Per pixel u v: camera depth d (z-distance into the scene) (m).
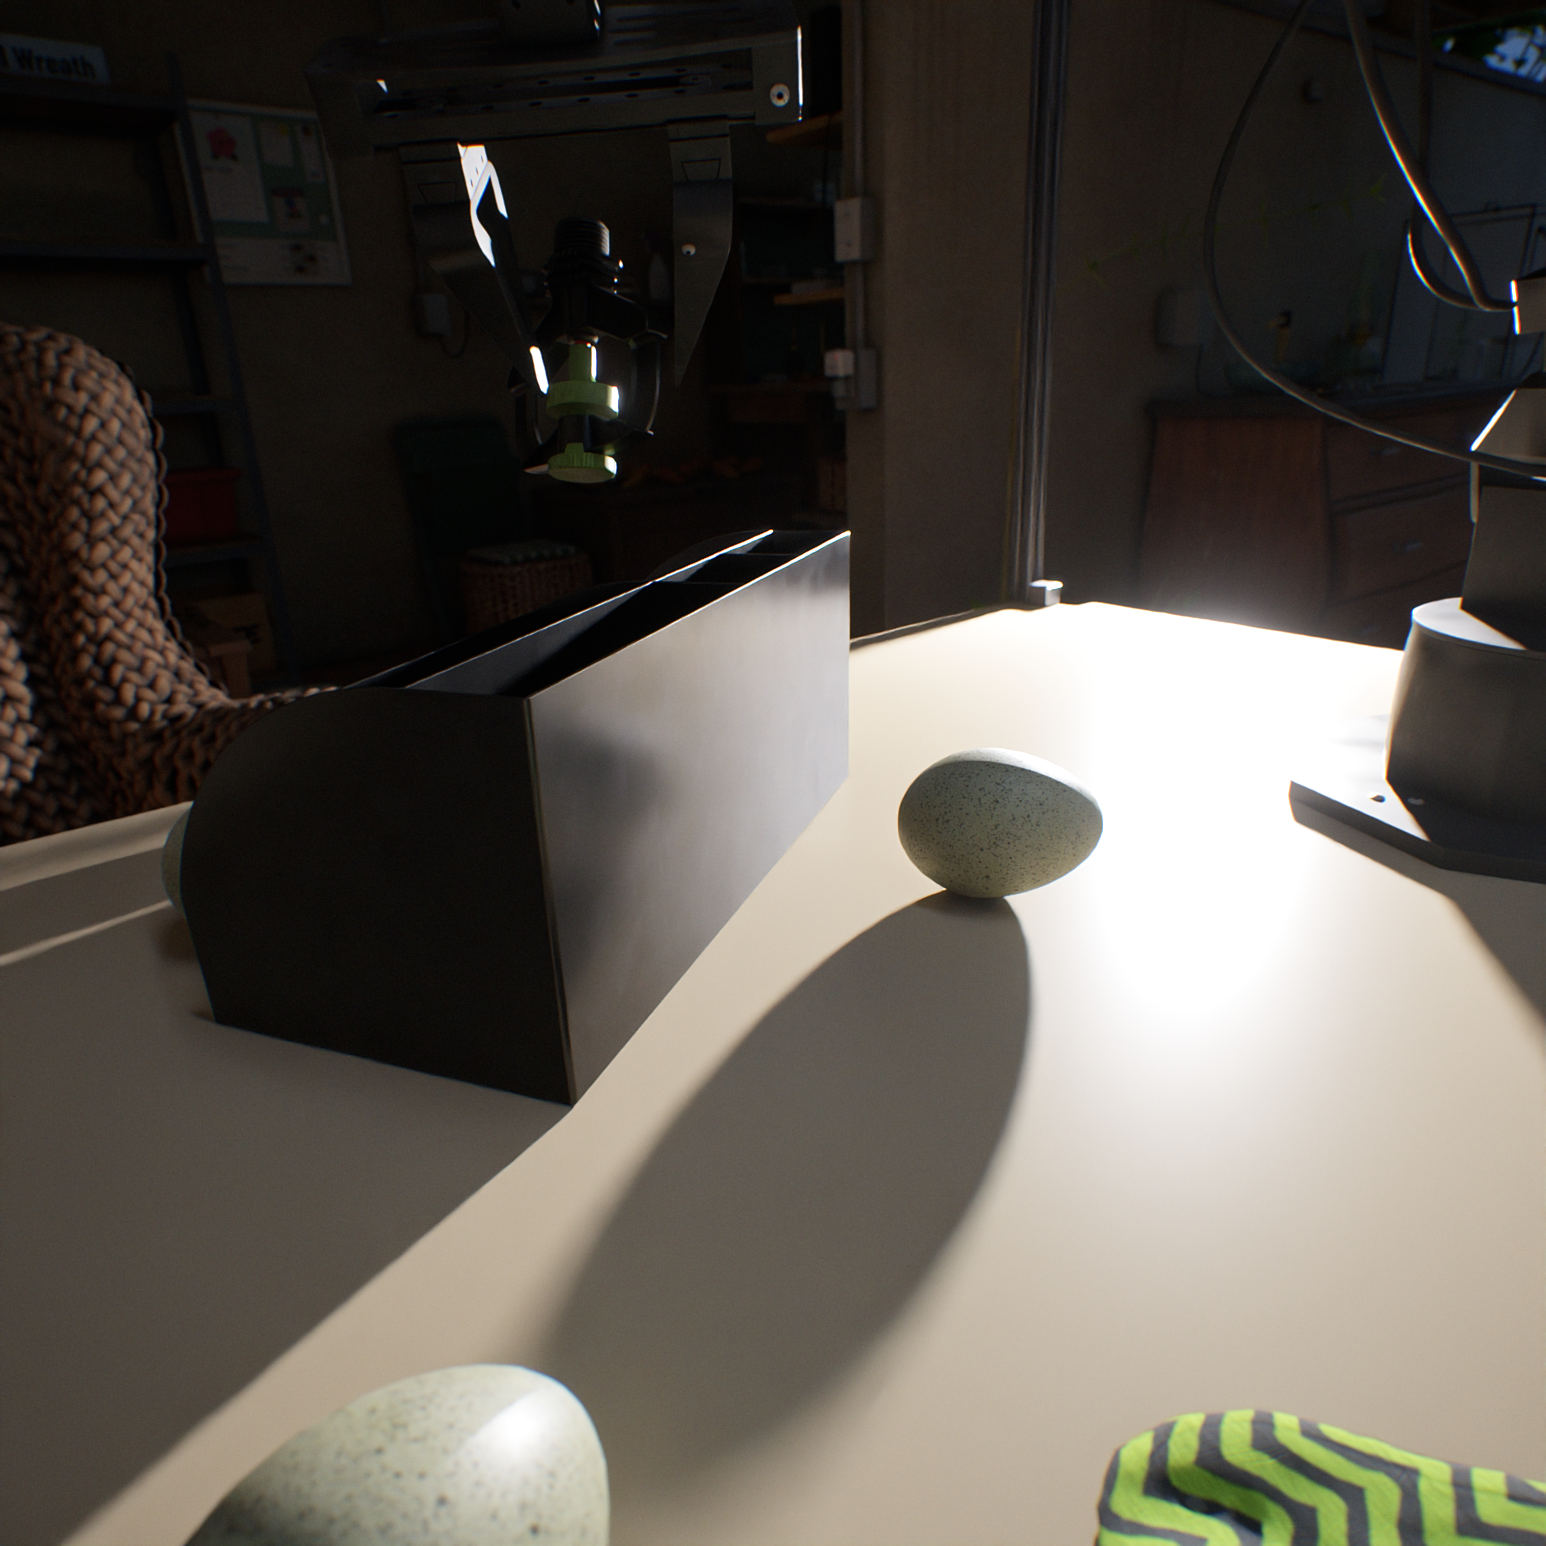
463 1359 0.235
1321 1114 0.298
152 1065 0.344
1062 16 0.787
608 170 4.190
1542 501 0.459
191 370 3.477
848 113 2.164
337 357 3.747
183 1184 0.291
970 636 0.832
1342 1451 0.205
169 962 0.407
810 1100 0.314
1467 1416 0.213
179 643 1.346
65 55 2.772
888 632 0.855
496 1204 0.280
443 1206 0.280
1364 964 0.369
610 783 0.315
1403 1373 0.222
